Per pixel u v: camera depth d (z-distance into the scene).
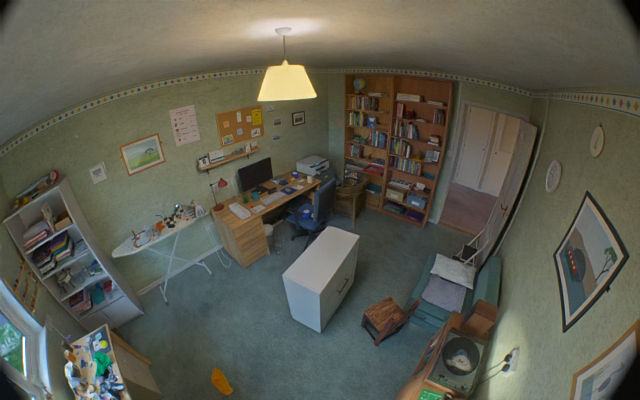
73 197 1.171
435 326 1.603
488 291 1.276
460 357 0.860
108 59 0.530
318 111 3.643
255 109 2.672
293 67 0.866
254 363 1.501
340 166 4.194
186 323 1.787
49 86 0.362
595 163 0.415
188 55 1.040
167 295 2.075
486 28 0.472
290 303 1.804
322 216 2.610
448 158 2.723
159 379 1.139
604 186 0.331
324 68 3.390
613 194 0.260
